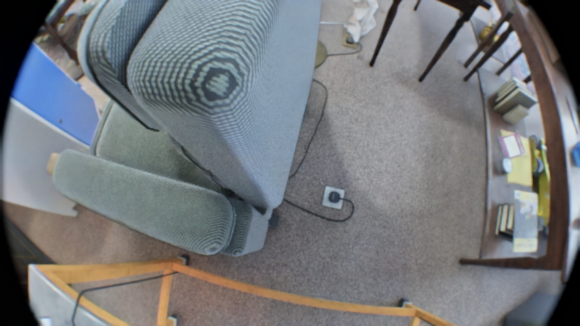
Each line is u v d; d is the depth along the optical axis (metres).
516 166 1.041
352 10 1.479
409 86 1.334
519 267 0.649
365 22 1.433
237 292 1.086
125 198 0.551
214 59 0.166
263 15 0.191
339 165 1.223
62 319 0.249
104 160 0.604
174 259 0.974
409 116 1.288
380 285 1.091
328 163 1.225
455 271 1.095
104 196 0.554
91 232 1.134
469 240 1.130
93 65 0.162
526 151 1.063
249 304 1.074
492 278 1.073
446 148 1.248
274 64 0.249
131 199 0.551
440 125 1.279
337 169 1.218
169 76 0.167
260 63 0.201
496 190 1.012
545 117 0.611
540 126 1.307
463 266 1.099
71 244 1.111
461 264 1.090
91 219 1.151
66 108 0.802
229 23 0.171
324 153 1.236
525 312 0.880
